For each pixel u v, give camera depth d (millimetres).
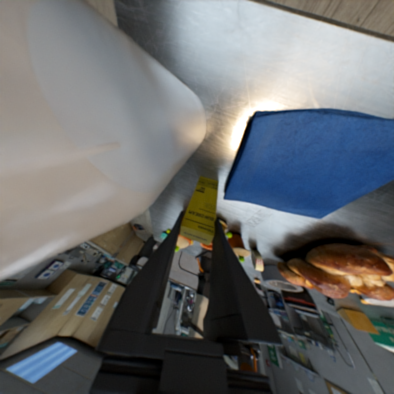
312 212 158
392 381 1532
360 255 170
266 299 3631
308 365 2325
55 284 2013
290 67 92
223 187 200
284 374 2643
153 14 95
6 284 1445
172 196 266
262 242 283
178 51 105
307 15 76
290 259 274
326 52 83
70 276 2139
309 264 230
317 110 98
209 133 146
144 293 51
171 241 77
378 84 85
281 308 3179
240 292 59
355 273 172
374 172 107
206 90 118
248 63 97
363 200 144
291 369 2555
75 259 2340
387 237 170
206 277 400
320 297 419
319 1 450
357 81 87
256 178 147
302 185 136
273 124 107
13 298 1357
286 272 267
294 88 99
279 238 251
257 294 60
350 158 105
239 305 55
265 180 145
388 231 163
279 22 80
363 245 187
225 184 194
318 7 458
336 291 194
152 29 101
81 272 2523
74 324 2422
